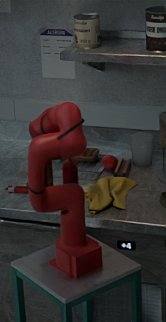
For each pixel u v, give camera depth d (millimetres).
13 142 3372
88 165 3059
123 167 2982
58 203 2347
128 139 3204
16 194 2863
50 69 3223
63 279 2398
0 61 3287
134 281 2471
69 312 2318
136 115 3130
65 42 3155
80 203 2372
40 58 3221
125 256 2514
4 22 3212
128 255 2740
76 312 2850
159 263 2711
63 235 2422
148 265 2728
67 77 3212
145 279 2755
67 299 2297
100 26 3082
